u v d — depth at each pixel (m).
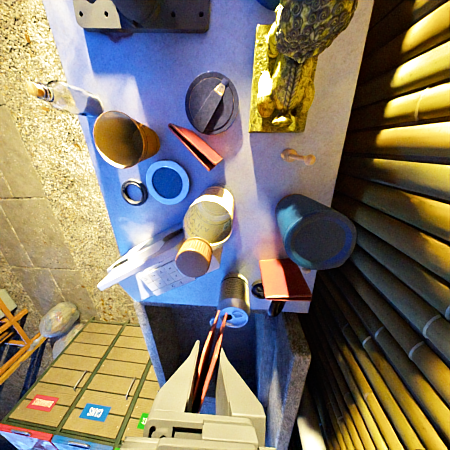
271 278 0.331
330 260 0.227
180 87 0.281
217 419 0.097
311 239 0.221
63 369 1.487
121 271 0.312
